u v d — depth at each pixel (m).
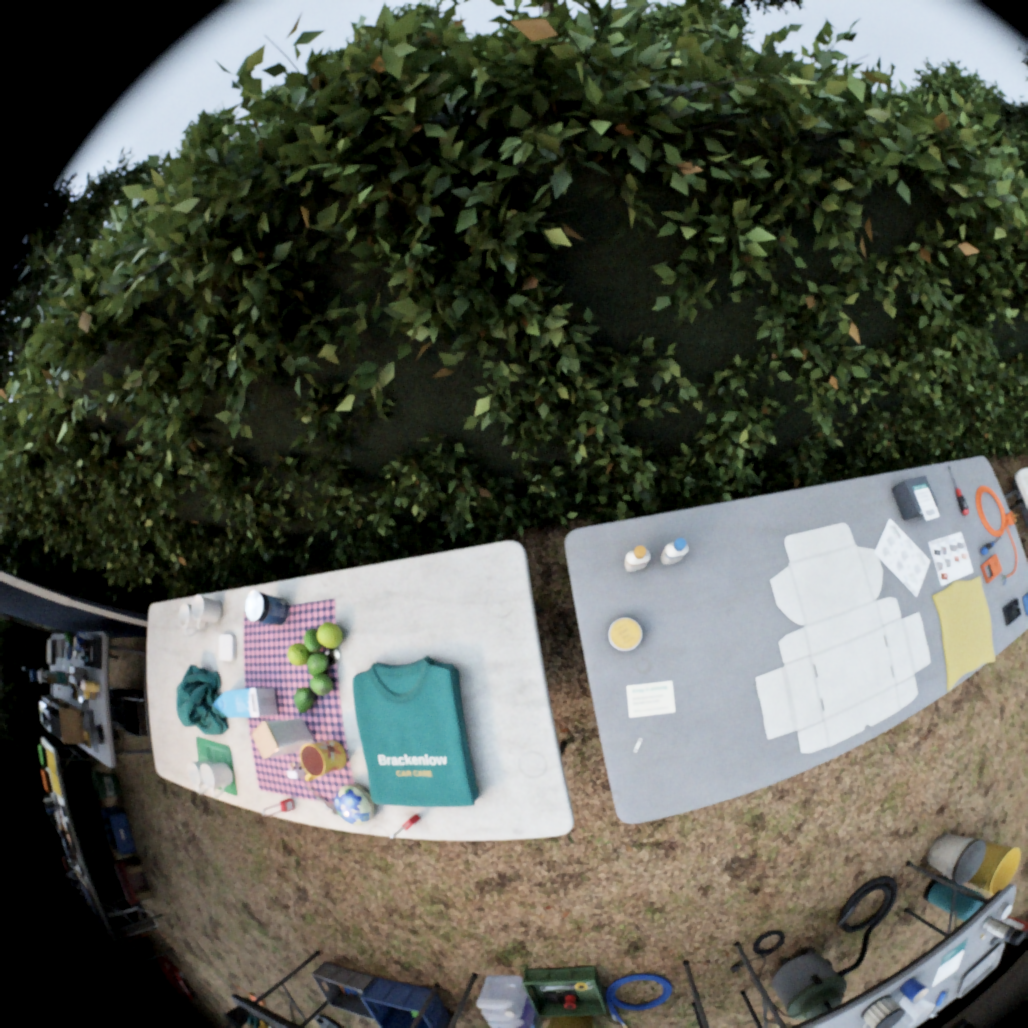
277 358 0.515
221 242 0.221
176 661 0.735
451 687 0.732
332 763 0.641
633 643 0.800
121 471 0.458
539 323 0.516
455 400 0.798
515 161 0.284
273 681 0.759
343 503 0.888
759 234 0.379
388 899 1.032
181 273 0.237
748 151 0.355
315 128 0.152
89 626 0.883
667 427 1.089
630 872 1.167
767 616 0.852
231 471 0.682
